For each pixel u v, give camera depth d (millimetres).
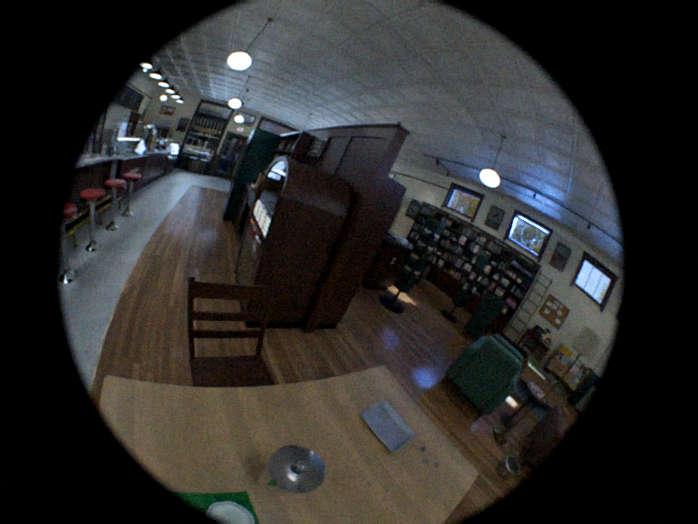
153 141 3180
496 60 944
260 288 873
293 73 3179
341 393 665
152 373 828
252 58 2557
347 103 4229
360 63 2270
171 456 211
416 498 304
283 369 1494
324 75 3041
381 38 1475
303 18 1289
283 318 1878
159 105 4634
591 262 2484
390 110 3770
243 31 1561
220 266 2346
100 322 763
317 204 1490
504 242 4488
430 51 1377
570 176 1652
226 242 2976
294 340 1858
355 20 1223
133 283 1293
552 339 3157
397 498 305
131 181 1815
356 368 1840
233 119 7082
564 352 2748
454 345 3034
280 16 1241
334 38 1708
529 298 3957
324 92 3957
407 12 862
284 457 218
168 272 1728
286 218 1424
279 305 1779
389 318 3047
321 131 2386
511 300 4213
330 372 1672
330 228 1647
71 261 801
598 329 2022
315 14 1187
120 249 1474
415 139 4870
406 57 1705
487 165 3750
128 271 1348
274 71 3191
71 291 657
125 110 2864
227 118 7243
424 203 6787
